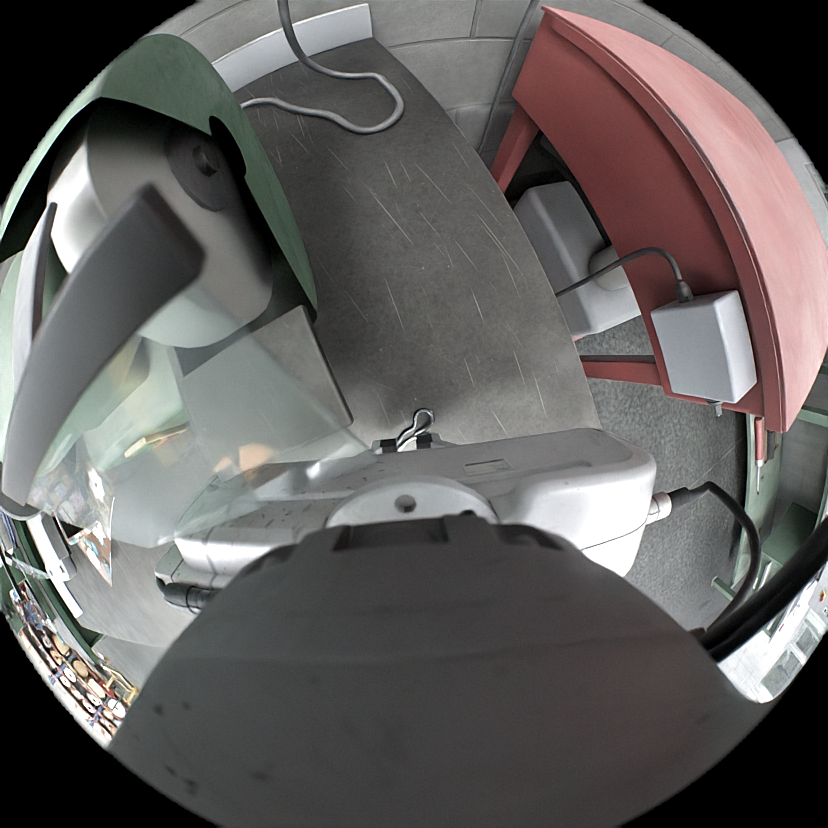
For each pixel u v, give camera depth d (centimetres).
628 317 62.6
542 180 85.9
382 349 22.5
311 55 17.5
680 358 24.6
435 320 22.2
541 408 23.1
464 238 21.5
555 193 58.3
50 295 5.1
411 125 19.9
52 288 5.1
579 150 27.7
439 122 19.9
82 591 27.1
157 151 5.2
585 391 23.0
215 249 9.0
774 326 13.5
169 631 26.7
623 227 29.7
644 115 14.6
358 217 21.1
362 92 19.1
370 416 23.1
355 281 21.8
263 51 13.4
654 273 28.7
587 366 59.5
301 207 20.9
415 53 23.9
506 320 22.3
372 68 18.5
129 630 27.6
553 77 20.5
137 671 142.8
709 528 119.2
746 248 13.2
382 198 20.9
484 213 21.2
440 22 17.0
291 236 14.4
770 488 99.0
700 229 18.2
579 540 9.2
